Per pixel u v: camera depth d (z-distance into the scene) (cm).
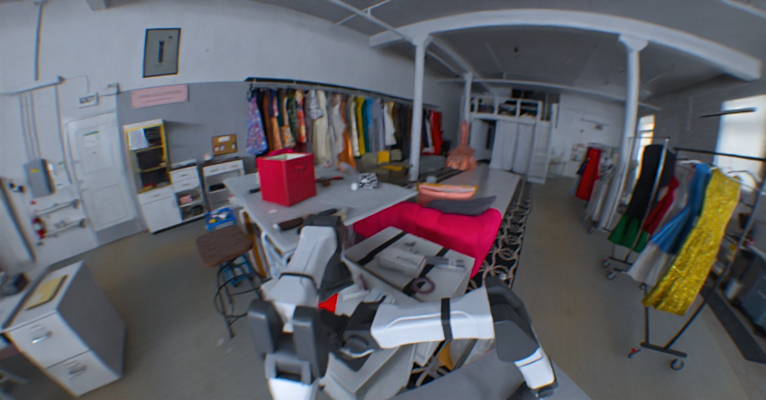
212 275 161.7
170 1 126.8
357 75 507.9
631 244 160.2
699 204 52.8
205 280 152.7
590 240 249.6
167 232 215.5
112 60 95.1
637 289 130.6
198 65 219.6
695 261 49.3
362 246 132.3
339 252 45.1
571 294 152.8
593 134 703.9
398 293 75.7
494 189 503.0
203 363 79.7
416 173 538.0
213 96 262.2
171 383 55.8
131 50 115.0
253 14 253.2
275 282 74.9
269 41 303.4
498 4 261.9
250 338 111.1
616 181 244.9
